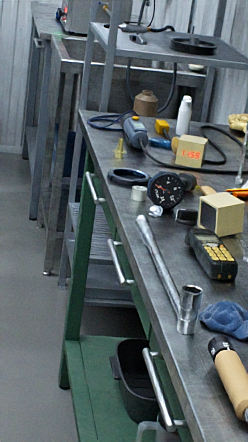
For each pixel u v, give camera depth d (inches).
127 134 91.32
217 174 84.82
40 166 165.94
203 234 64.63
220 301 53.12
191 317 51.02
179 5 168.27
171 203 72.11
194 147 85.35
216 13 142.31
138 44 115.07
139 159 86.10
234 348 50.64
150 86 137.88
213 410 43.95
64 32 160.03
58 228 144.72
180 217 69.96
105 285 125.25
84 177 103.50
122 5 158.27
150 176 79.63
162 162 85.18
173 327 52.12
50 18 175.41
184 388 45.70
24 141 206.03
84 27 158.69
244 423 43.22
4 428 103.01
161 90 138.37
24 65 204.21
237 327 52.05
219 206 67.12
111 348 109.75
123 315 135.65
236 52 120.21
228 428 42.59
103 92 109.98
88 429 92.31
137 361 104.85
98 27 125.08
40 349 121.95
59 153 138.53
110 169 81.48
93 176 90.47
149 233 63.81
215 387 46.13
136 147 89.03
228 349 46.71
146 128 98.72
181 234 67.50
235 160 90.74
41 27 161.93
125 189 76.33
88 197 104.10
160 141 92.16
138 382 102.40
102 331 129.61
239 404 42.86
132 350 104.42
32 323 128.99
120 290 121.06
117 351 100.76
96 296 120.88
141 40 114.10
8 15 200.63
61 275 142.12
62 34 157.37
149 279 58.41
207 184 81.17
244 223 72.03
